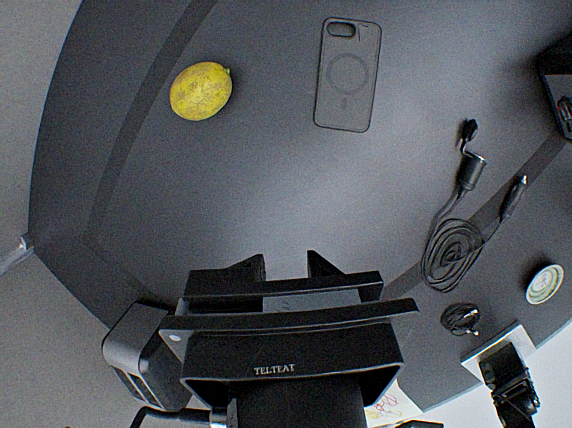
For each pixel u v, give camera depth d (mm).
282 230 436
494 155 316
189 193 443
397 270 425
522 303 399
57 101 421
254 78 347
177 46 344
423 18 267
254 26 316
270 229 440
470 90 291
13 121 371
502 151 310
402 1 263
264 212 429
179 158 420
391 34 287
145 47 351
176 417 94
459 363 493
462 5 243
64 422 420
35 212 581
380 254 419
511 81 267
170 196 454
